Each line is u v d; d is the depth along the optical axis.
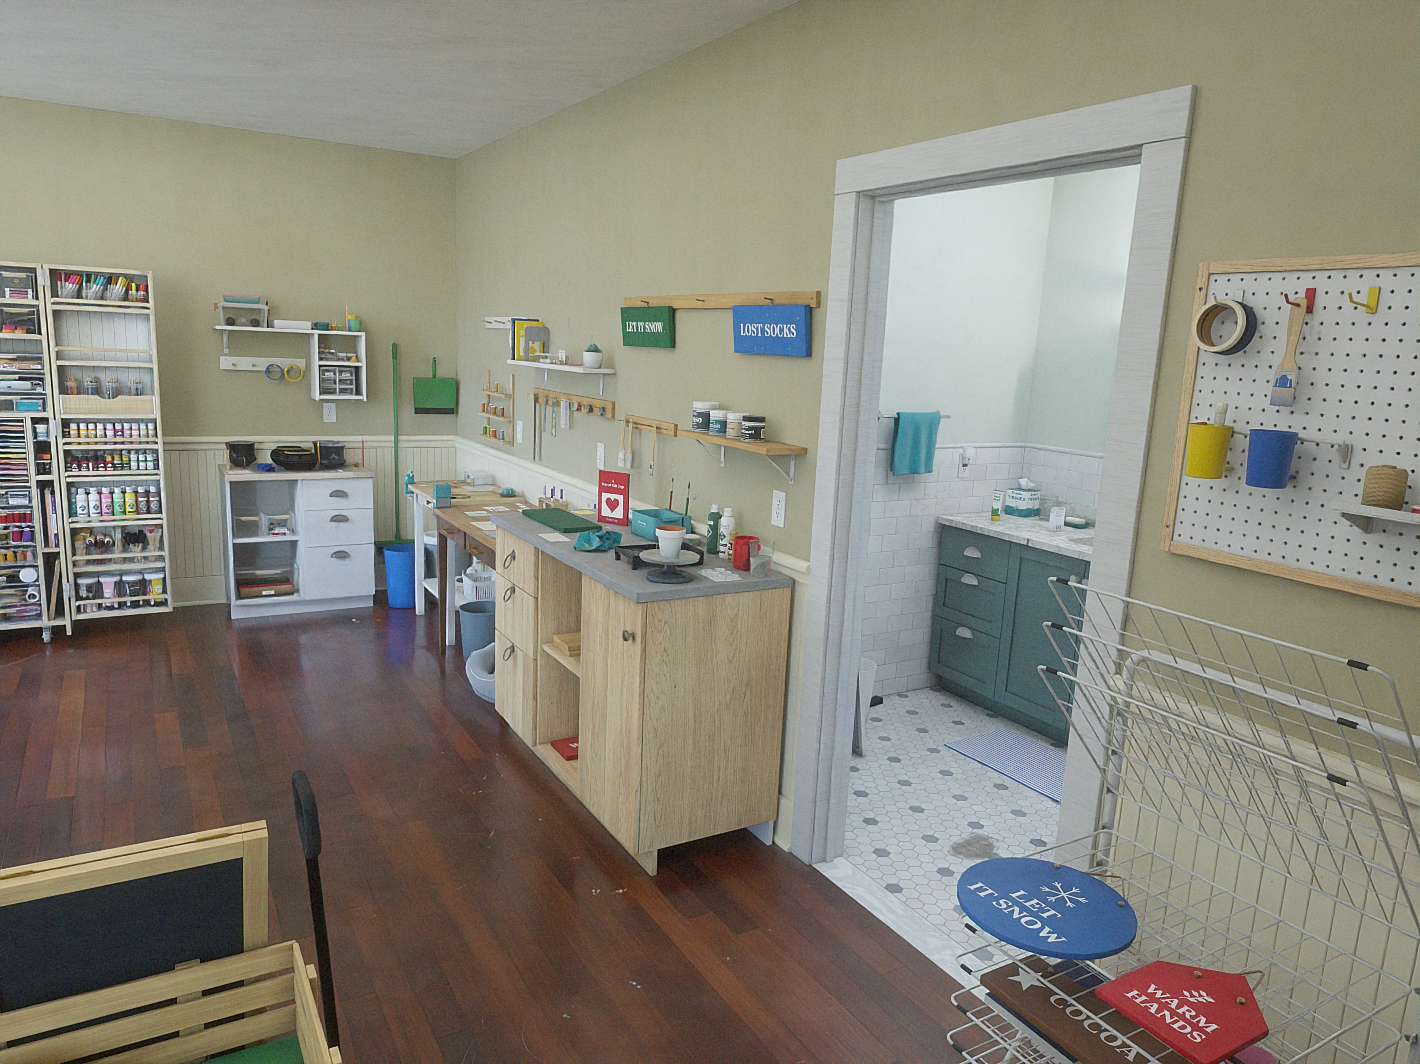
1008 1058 1.812
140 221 5.095
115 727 3.858
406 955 2.545
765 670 3.052
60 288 4.594
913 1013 2.418
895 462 4.282
